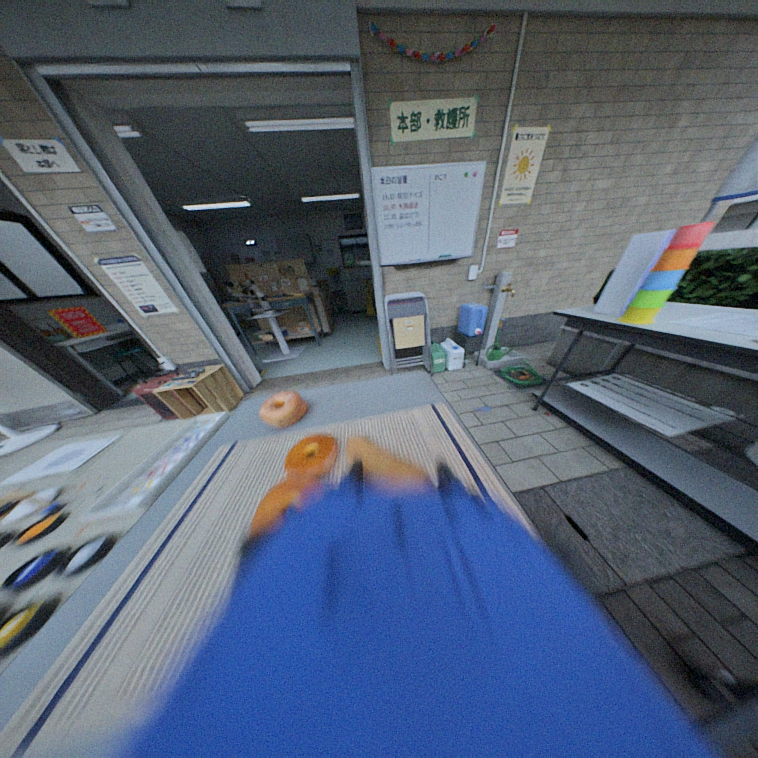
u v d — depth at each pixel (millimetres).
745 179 723
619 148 1412
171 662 162
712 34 1177
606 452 1006
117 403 1996
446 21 1003
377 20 969
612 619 554
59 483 386
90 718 144
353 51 943
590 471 928
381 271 1610
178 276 1407
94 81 941
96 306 2359
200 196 3031
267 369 2414
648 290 702
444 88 1125
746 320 673
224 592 196
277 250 4574
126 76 903
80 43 824
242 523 252
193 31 850
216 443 392
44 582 249
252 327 4938
